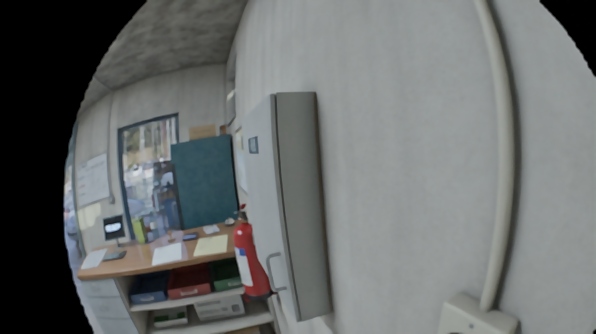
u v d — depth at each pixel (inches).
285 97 18.53
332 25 15.60
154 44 50.75
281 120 18.77
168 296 50.85
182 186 75.65
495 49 6.03
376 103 13.42
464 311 8.74
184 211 77.37
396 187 13.32
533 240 6.91
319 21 17.12
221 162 81.55
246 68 48.10
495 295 8.11
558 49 3.96
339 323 23.62
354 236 18.10
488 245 8.78
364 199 16.20
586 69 2.86
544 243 6.47
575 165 4.99
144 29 35.83
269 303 62.16
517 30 5.27
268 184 21.67
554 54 4.29
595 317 3.30
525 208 7.13
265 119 19.69
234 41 70.20
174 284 56.81
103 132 69.05
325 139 19.56
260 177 24.50
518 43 5.54
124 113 75.02
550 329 5.81
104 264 39.22
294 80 23.52
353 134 16.02
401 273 14.03
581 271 4.85
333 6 14.90
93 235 72.27
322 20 16.68
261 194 25.33
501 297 8.26
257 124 22.78
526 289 7.17
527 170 6.84
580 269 4.91
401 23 10.17
